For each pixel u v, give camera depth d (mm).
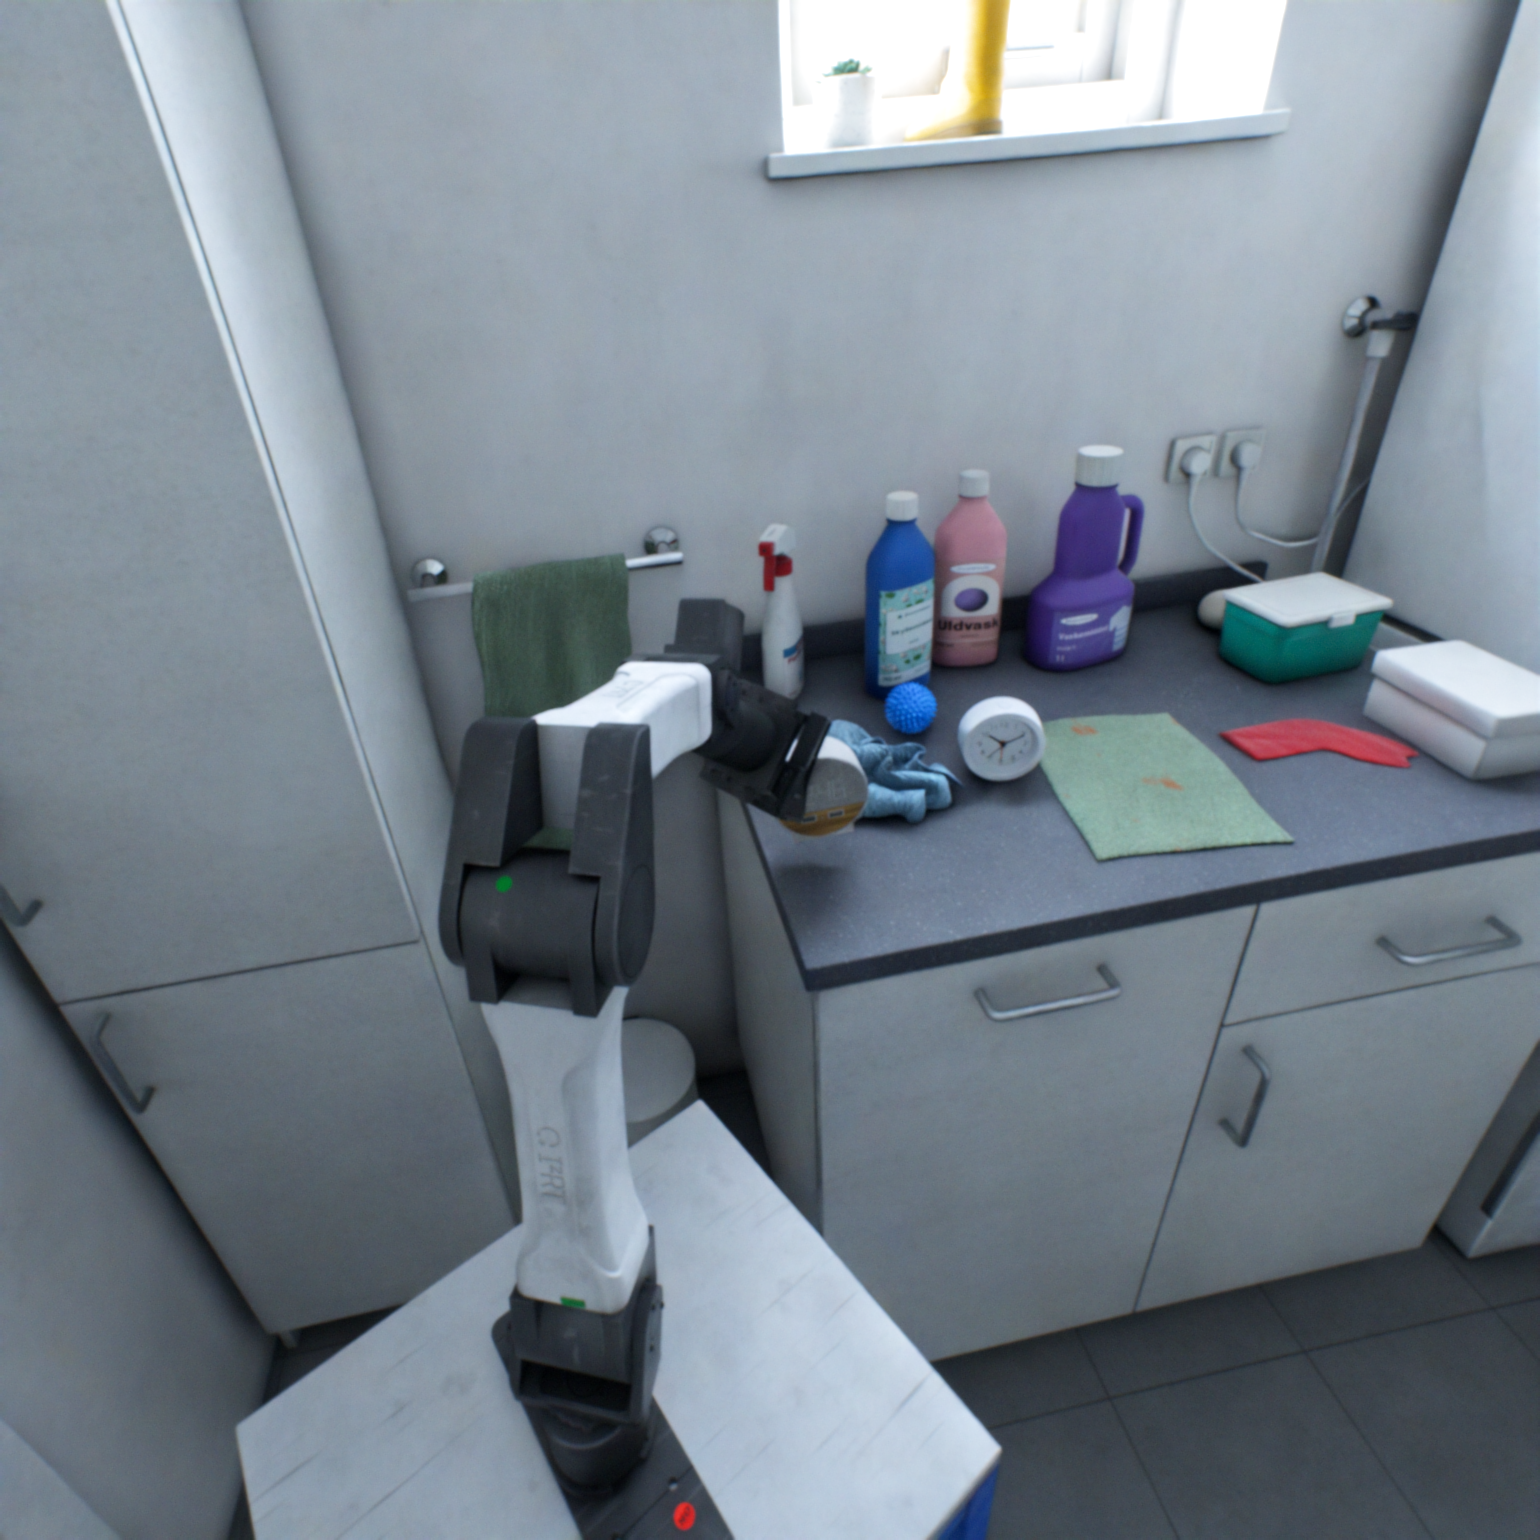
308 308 931
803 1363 577
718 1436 547
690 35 931
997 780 1006
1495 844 861
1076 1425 1204
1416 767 962
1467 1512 1105
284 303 849
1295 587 1163
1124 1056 931
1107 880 848
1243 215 1115
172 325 673
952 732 1102
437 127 933
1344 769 969
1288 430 1272
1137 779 981
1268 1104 1024
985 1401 1235
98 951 936
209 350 685
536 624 1137
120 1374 1013
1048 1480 1157
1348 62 1051
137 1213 1083
